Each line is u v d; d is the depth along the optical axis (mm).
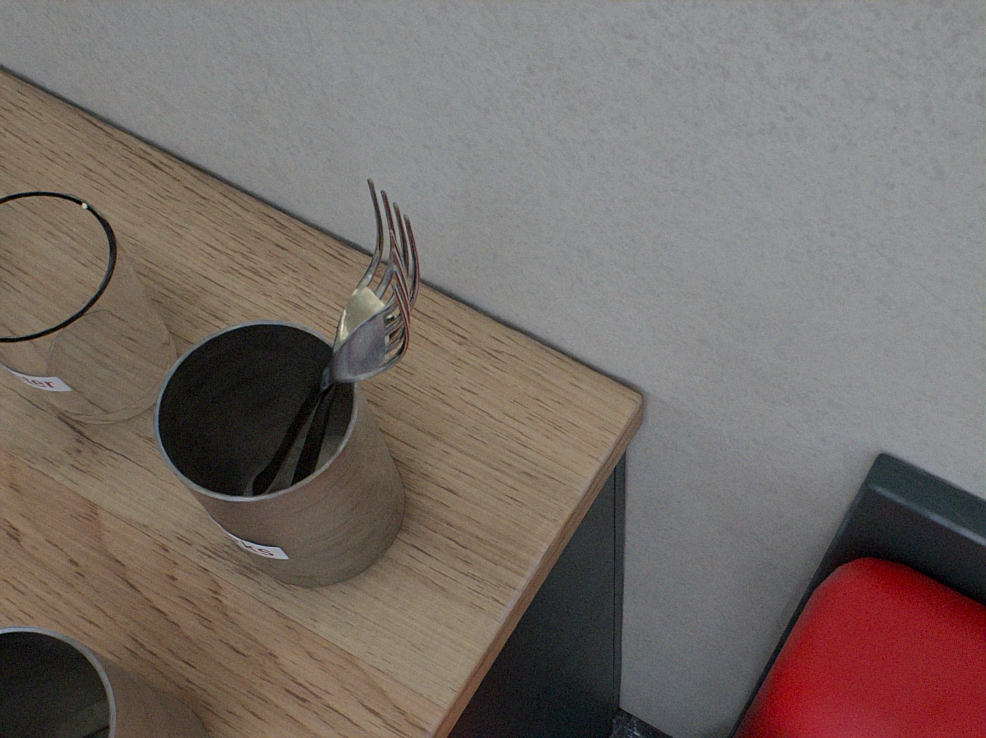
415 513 496
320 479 397
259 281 543
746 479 554
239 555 487
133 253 548
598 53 347
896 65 291
